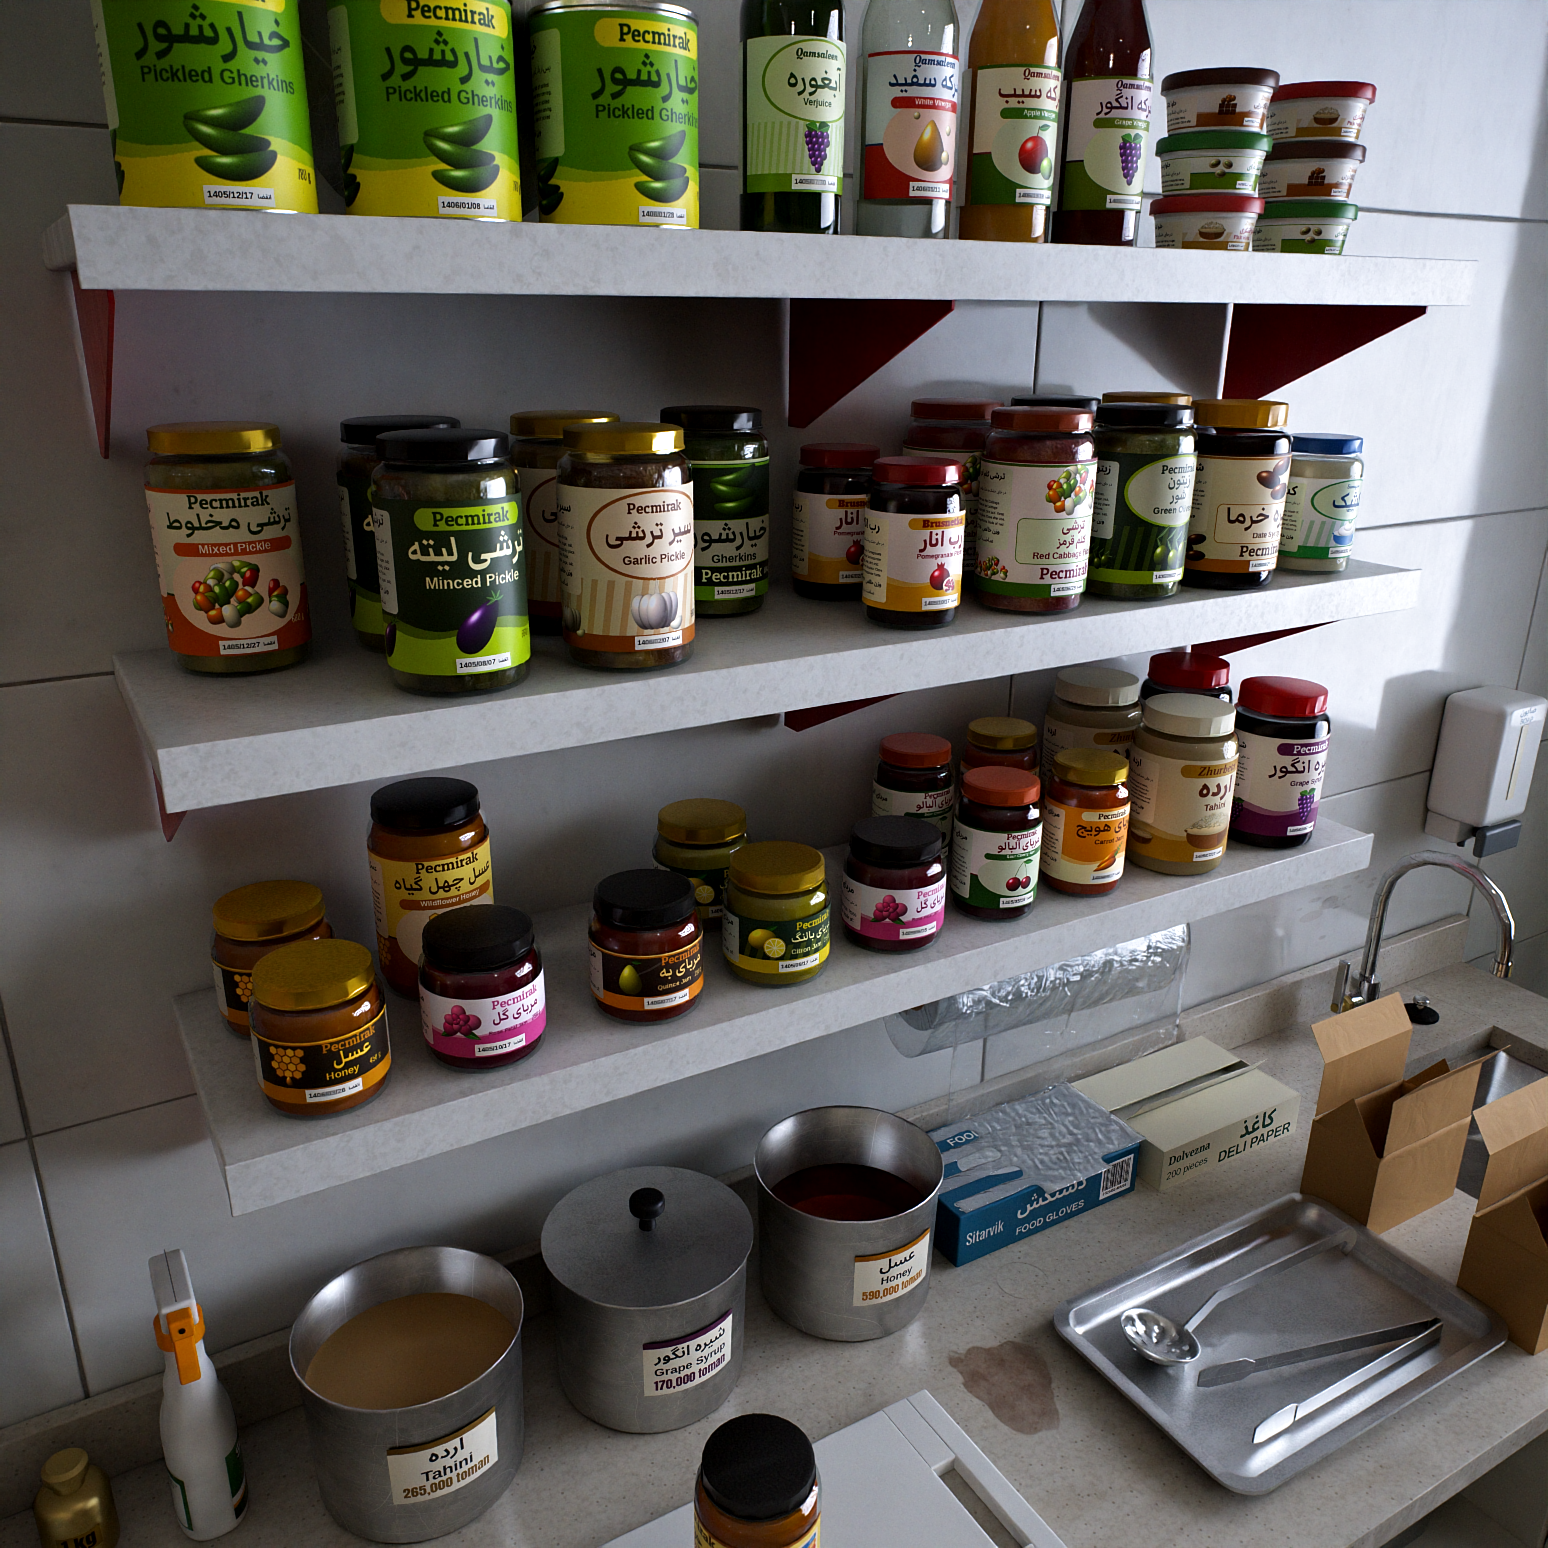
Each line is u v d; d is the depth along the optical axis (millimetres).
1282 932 1670
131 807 912
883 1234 1138
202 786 695
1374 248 1374
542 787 1070
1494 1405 1119
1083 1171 1321
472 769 1034
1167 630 1037
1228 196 1004
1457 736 1679
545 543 896
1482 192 1433
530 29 751
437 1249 1092
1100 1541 992
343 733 725
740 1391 1127
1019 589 986
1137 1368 1153
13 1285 973
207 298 841
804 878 954
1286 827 1225
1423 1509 1045
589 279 718
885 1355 1167
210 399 859
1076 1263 1281
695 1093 1253
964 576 1082
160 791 878
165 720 732
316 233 642
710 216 995
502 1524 1002
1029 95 894
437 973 848
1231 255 951
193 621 796
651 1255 1072
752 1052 950
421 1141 830
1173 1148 1376
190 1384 962
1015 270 859
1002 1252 1295
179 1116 998
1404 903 1798
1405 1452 1072
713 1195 1149
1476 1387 1137
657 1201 1090
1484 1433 1091
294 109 664
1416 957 1817
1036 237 936
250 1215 1053
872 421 1124
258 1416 1090
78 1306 1002
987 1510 1017
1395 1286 1253
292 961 819
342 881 1007
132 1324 1030
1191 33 1170
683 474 814
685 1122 1258
